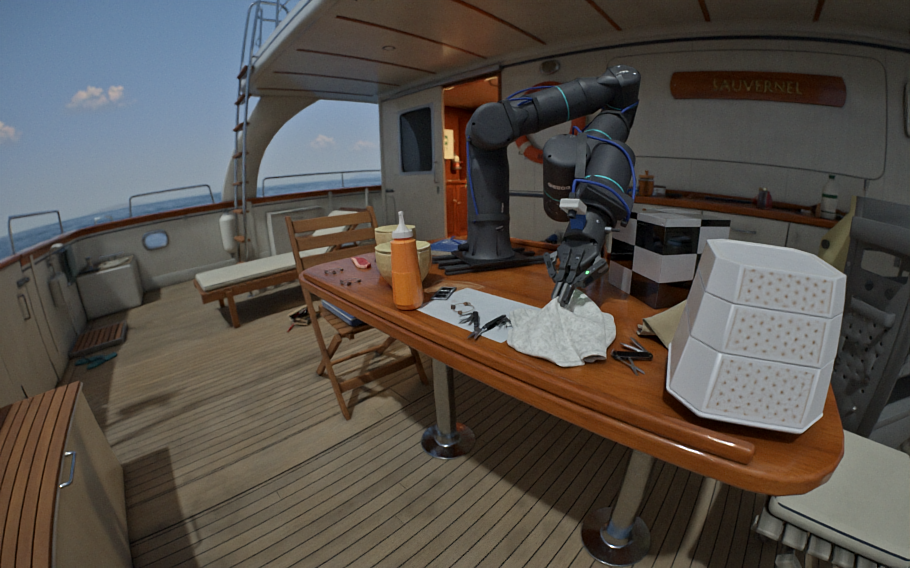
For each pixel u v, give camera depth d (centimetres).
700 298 34.8
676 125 205.2
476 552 84.2
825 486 40.9
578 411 39.8
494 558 82.2
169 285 325.5
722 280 31.2
